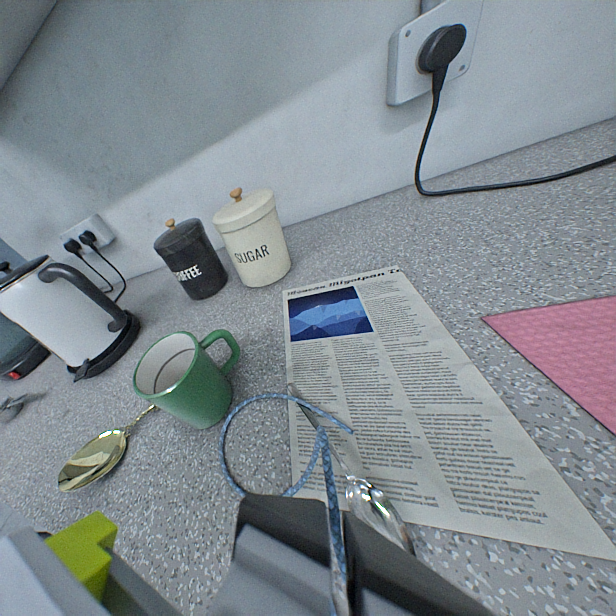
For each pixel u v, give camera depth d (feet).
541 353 0.544
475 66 1.016
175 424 0.868
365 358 0.726
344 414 0.637
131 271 2.542
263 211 1.006
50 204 2.097
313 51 1.086
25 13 1.108
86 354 1.317
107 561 0.192
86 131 1.567
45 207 2.136
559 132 1.106
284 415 0.711
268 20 1.047
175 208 1.852
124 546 0.643
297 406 0.711
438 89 0.948
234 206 1.072
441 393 0.575
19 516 4.305
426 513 0.448
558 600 0.338
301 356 0.837
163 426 0.886
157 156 1.587
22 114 1.576
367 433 0.583
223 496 0.625
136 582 0.189
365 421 0.604
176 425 0.863
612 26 0.878
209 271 1.365
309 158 1.404
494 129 1.145
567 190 0.853
